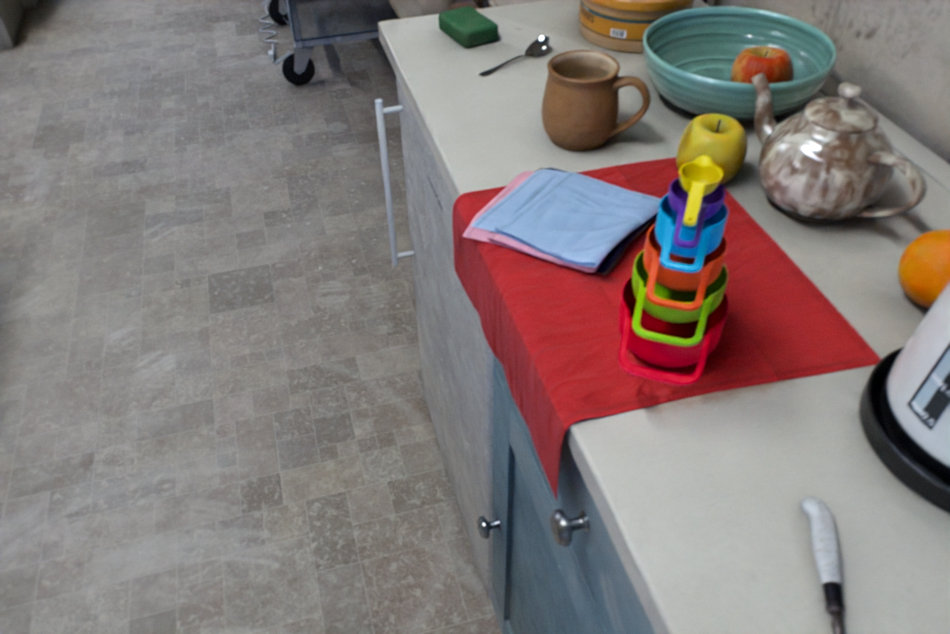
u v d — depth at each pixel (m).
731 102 0.962
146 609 1.512
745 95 0.950
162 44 3.392
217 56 3.295
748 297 0.776
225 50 3.335
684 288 0.647
